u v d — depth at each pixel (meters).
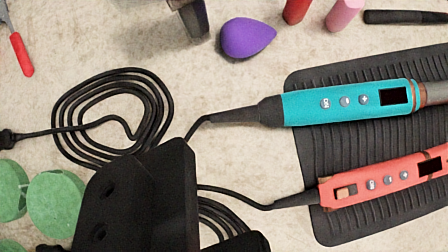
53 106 0.367
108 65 0.373
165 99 0.369
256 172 0.362
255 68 0.369
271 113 0.324
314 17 0.372
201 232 0.359
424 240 0.352
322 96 0.323
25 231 0.362
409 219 0.352
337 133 0.360
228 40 0.335
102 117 0.360
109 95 0.366
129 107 0.369
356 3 0.297
